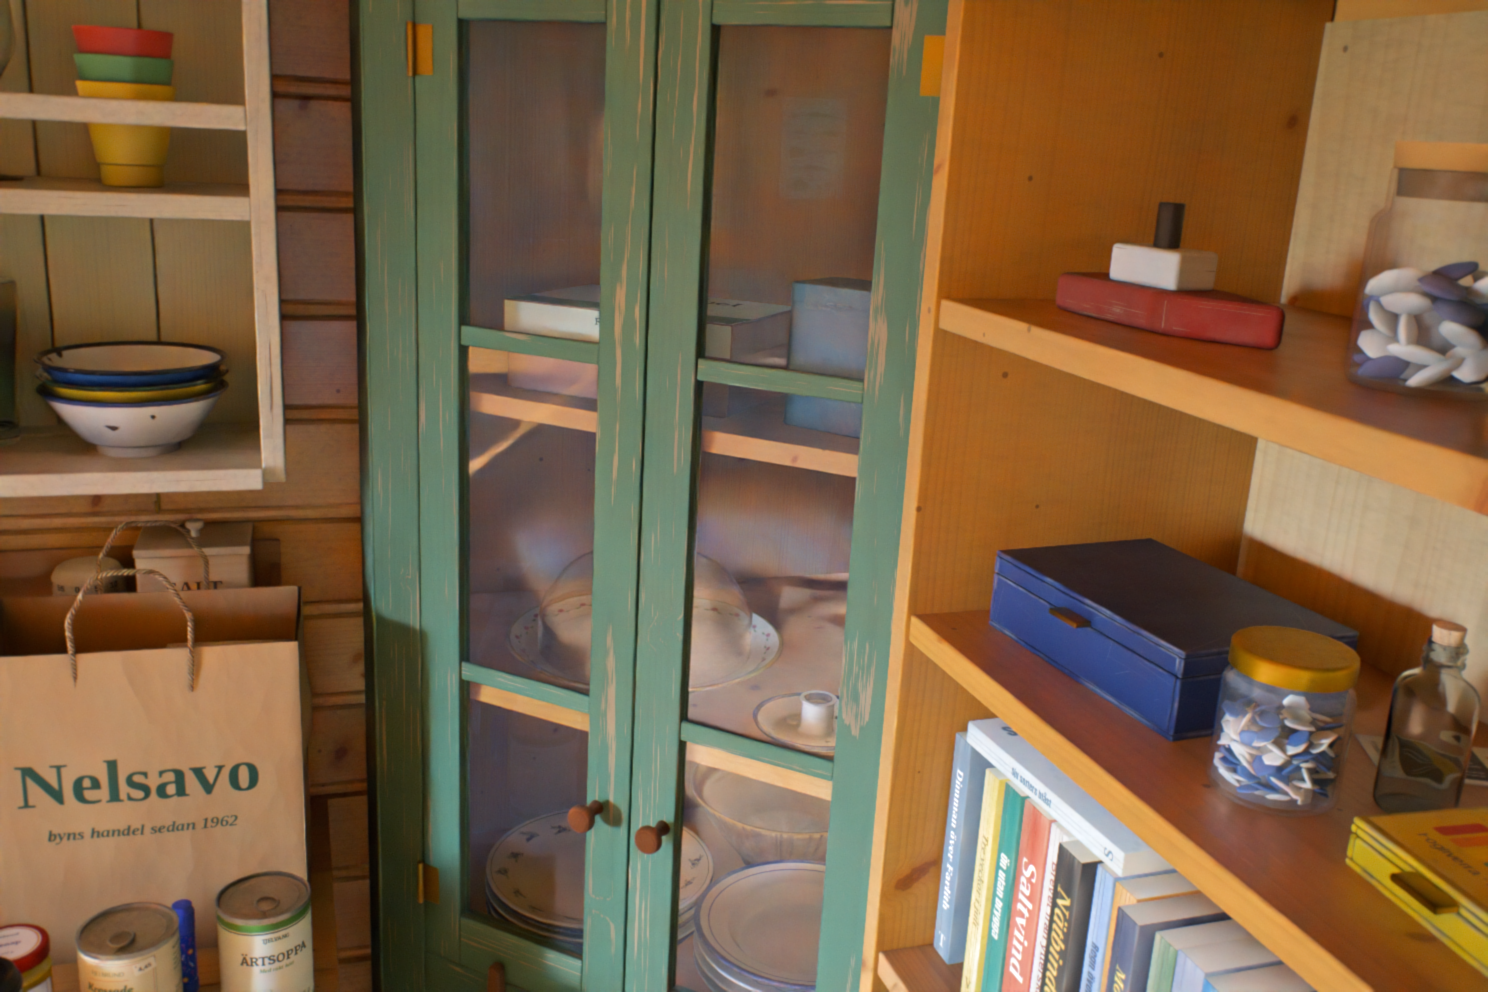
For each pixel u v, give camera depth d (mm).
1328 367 670
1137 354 677
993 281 882
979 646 879
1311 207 926
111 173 1166
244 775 1202
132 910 1110
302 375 1396
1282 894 603
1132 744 747
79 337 1307
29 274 1278
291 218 1351
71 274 1289
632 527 1123
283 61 1310
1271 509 975
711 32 996
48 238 1275
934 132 936
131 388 1162
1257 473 987
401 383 1204
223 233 1322
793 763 1105
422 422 1201
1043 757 897
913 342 976
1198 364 656
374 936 1492
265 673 1183
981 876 924
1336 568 915
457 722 1262
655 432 1093
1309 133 925
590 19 1038
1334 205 906
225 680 1174
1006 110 851
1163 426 956
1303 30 903
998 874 908
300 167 1341
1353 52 885
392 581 1261
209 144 1296
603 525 1136
